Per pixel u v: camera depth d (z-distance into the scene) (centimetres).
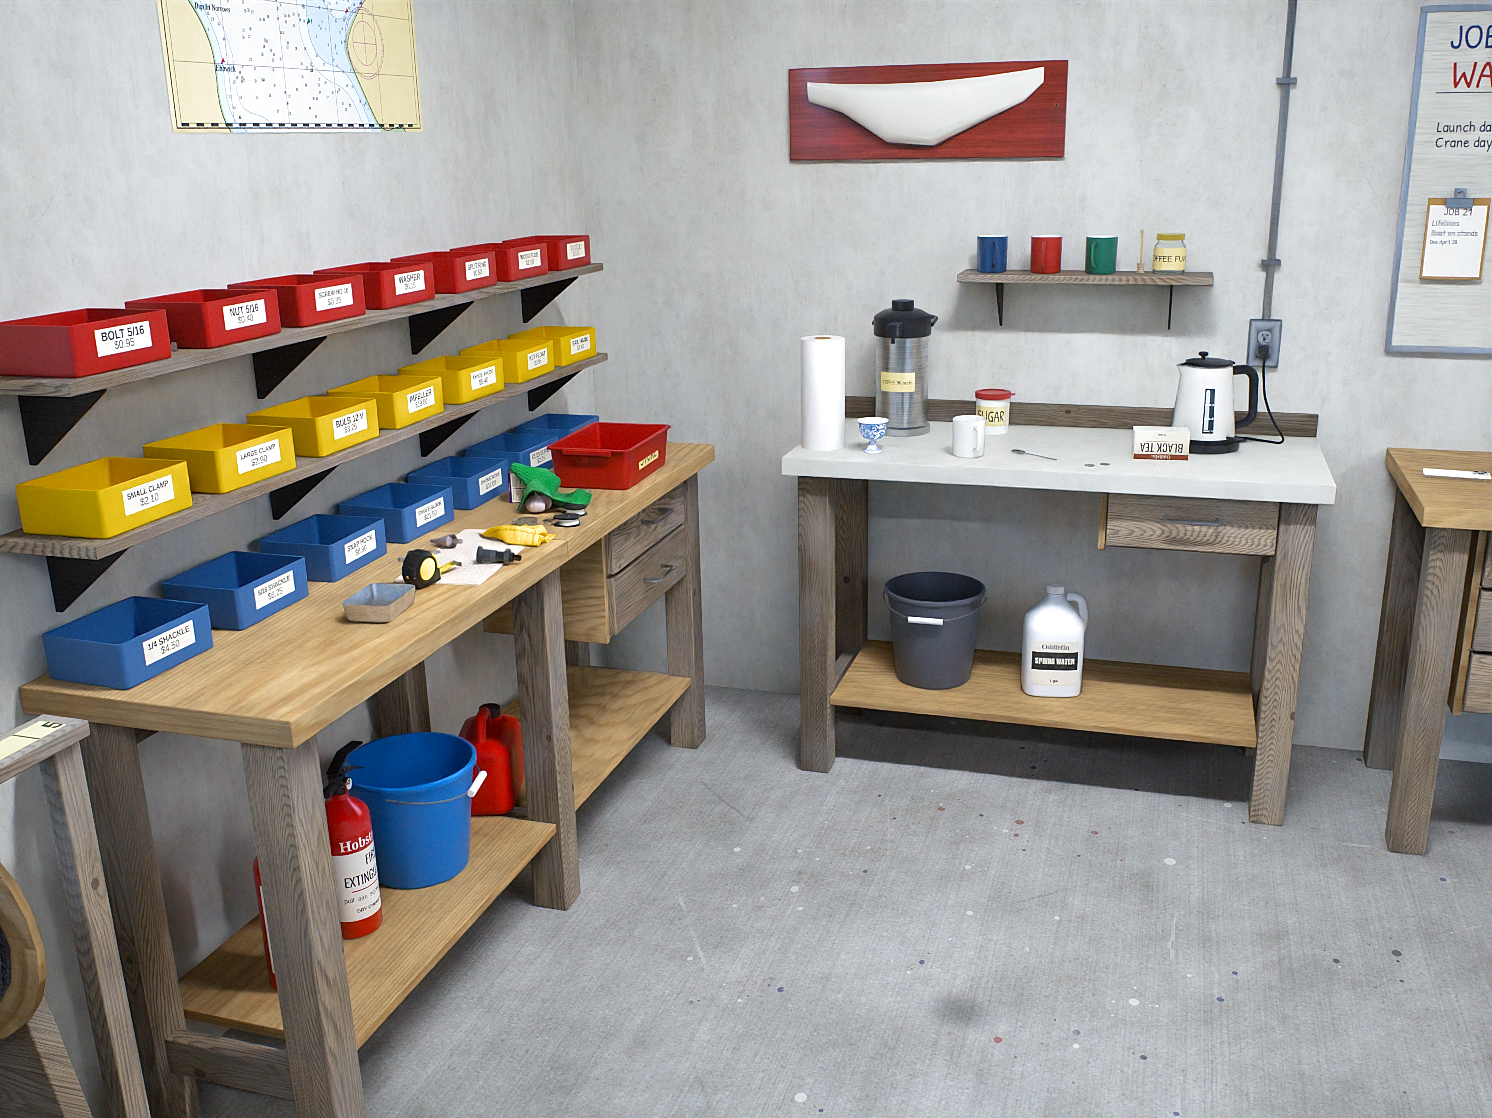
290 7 259.8
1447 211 325.7
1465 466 326.8
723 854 326.7
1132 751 376.5
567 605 323.1
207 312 216.2
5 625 205.7
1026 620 358.7
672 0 370.1
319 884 210.5
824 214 374.9
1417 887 305.0
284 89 260.0
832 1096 242.6
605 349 406.1
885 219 370.3
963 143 356.6
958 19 349.8
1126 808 344.7
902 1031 260.1
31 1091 178.2
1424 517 292.7
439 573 254.0
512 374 322.8
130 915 220.1
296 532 269.0
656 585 346.6
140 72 224.0
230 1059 225.9
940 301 372.4
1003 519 384.9
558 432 352.3
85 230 215.3
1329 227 338.0
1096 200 352.7
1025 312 366.4
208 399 246.4
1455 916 293.2
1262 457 330.9
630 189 389.4
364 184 288.5
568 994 273.6
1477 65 316.5
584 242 352.0
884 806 348.6
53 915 218.8
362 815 250.3
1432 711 307.9
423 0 304.9
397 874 270.0
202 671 213.2
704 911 302.5
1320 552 361.5
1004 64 347.9
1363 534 356.9
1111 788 355.4
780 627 415.6
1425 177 326.7
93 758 212.0
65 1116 177.9
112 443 224.4
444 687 336.9
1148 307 356.5
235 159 248.4
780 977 277.9
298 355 253.3
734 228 383.6
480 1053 256.1
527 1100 243.1
